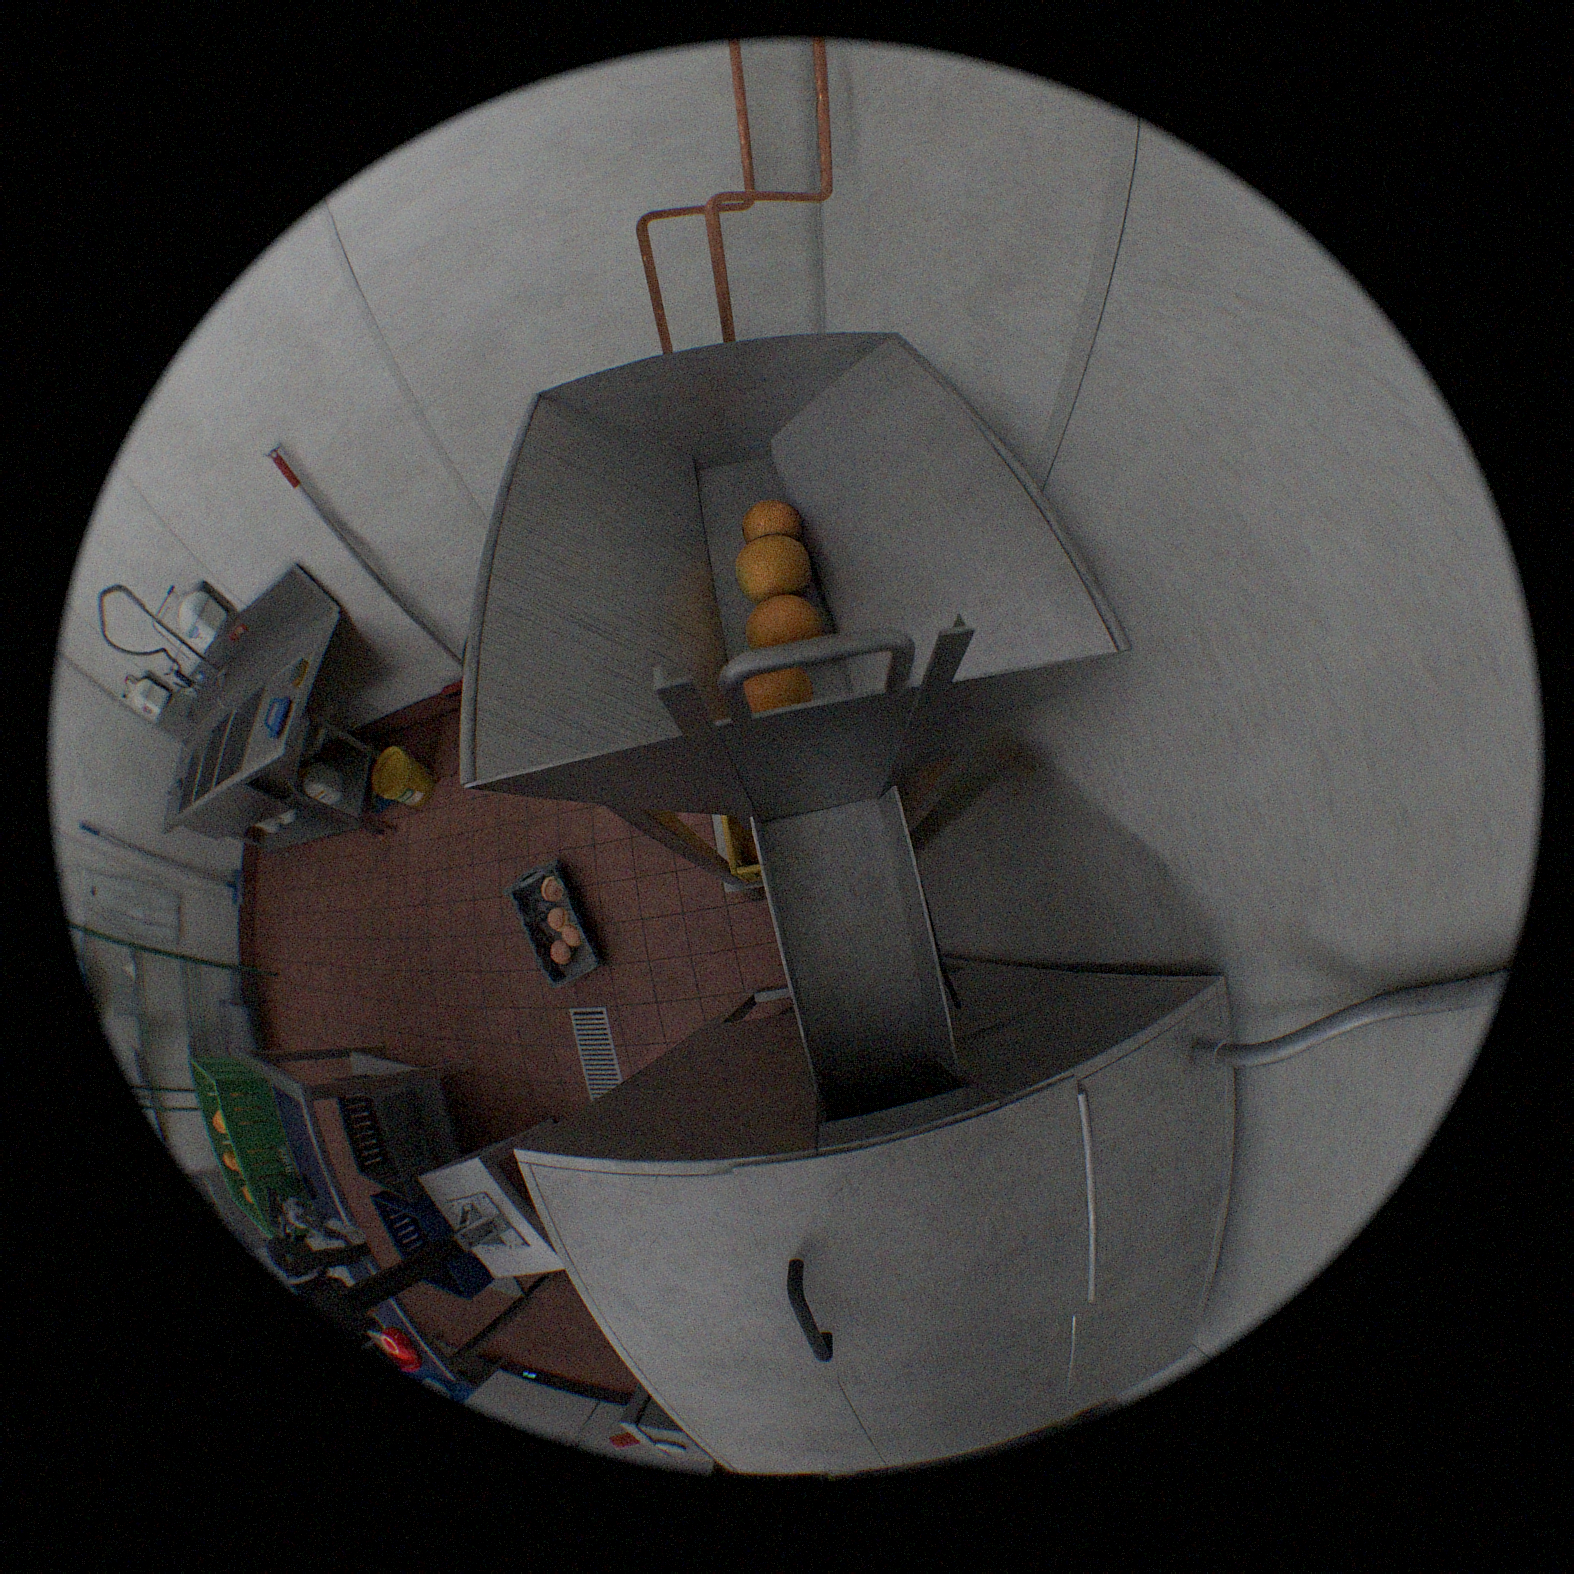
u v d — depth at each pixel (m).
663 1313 0.126
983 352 0.349
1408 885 0.075
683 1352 0.101
